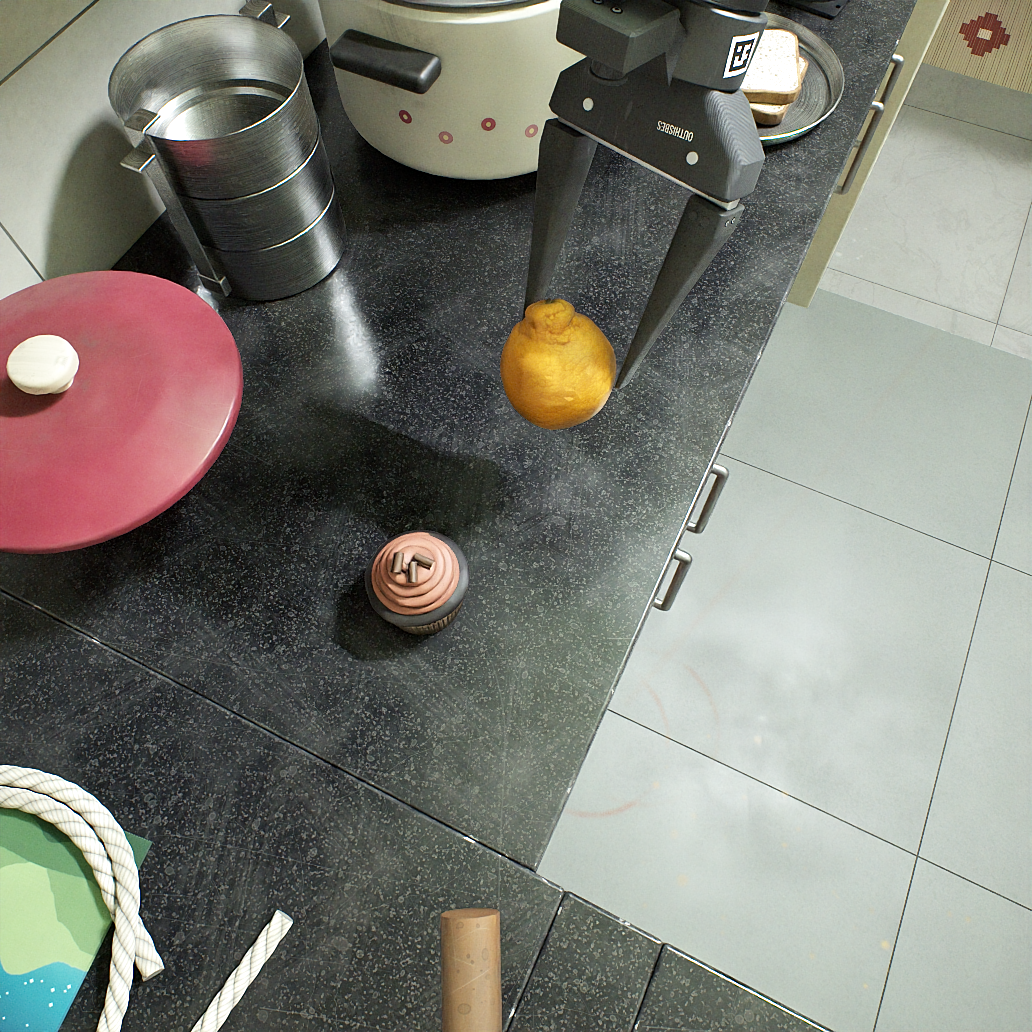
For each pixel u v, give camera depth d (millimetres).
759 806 1269
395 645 522
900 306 1710
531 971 442
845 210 1478
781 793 1277
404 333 635
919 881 1219
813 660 1372
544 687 509
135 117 508
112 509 459
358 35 577
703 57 355
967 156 1909
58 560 551
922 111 1980
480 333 634
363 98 643
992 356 1650
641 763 1300
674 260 416
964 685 1351
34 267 606
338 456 586
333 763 490
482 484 574
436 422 598
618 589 538
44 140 573
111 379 486
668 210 691
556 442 589
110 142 624
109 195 643
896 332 1680
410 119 629
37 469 460
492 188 705
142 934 441
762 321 637
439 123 624
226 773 488
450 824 474
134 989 438
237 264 612
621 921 451
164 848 469
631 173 711
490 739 495
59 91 569
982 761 1296
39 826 472
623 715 1334
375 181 710
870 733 1317
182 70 592
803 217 686
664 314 437
